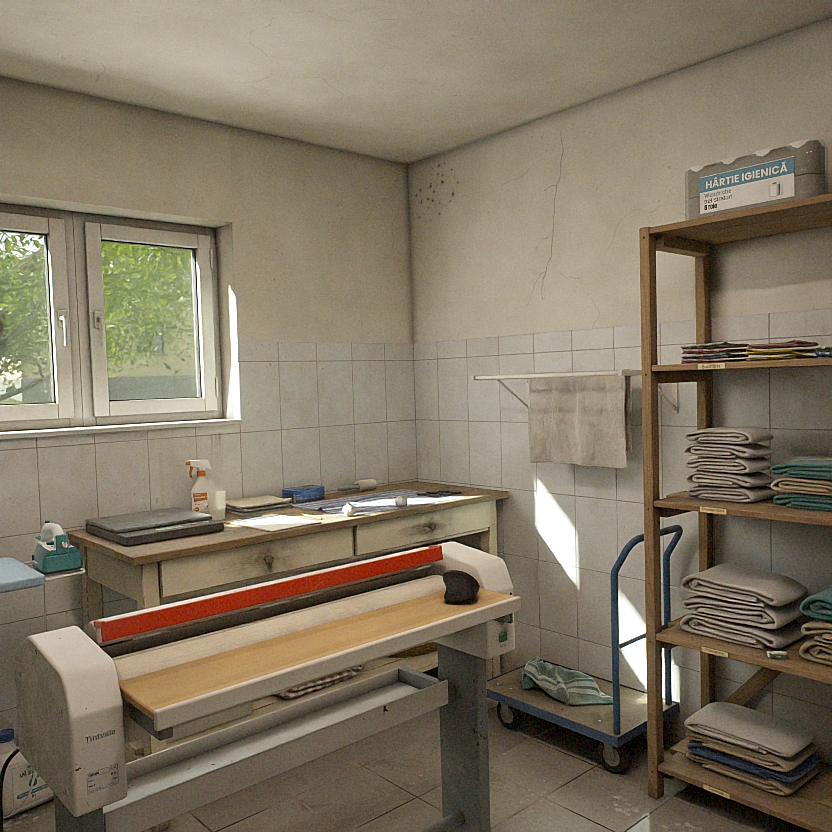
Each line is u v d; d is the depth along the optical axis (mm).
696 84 2747
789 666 2220
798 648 2361
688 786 2639
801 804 2296
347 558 2947
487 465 3604
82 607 2874
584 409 3003
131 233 3101
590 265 3120
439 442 3840
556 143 3213
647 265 2480
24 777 2586
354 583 1771
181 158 3102
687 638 2480
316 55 2573
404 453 3915
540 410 3181
